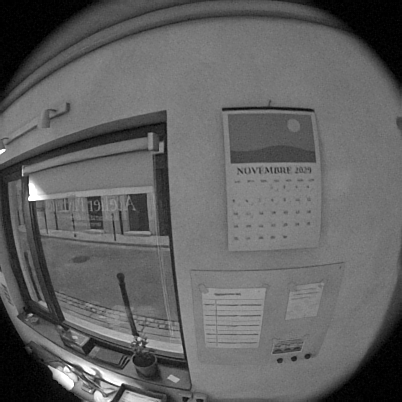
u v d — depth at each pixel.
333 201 0.522
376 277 0.511
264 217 0.546
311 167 0.508
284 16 0.449
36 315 1.028
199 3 0.461
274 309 0.583
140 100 0.582
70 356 0.857
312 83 0.487
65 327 0.971
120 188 0.722
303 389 0.611
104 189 0.735
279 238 0.545
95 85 0.603
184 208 0.597
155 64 0.559
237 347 0.622
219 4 0.452
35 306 1.029
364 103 0.458
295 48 0.476
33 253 0.933
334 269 0.537
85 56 0.598
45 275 0.952
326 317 0.556
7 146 0.742
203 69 0.538
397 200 0.471
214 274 0.601
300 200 0.524
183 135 0.573
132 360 0.740
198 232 0.598
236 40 0.506
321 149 0.511
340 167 0.506
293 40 0.472
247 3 0.435
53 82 0.639
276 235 0.545
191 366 0.676
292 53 0.482
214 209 0.583
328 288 0.546
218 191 0.575
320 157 0.515
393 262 0.492
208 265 0.605
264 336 0.601
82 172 0.755
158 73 0.562
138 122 0.667
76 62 0.608
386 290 0.504
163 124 0.705
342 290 0.541
